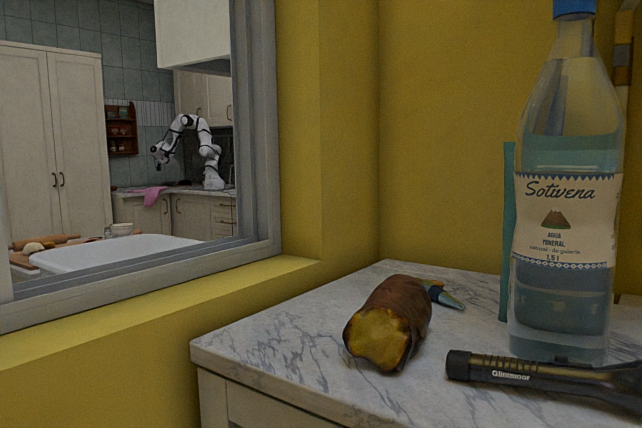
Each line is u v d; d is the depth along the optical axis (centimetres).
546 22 61.8
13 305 42.7
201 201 404.2
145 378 45.9
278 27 68.0
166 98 480.6
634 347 44.2
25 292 46.6
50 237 240.0
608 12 57.4
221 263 63.2
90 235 380.7
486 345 45.7
